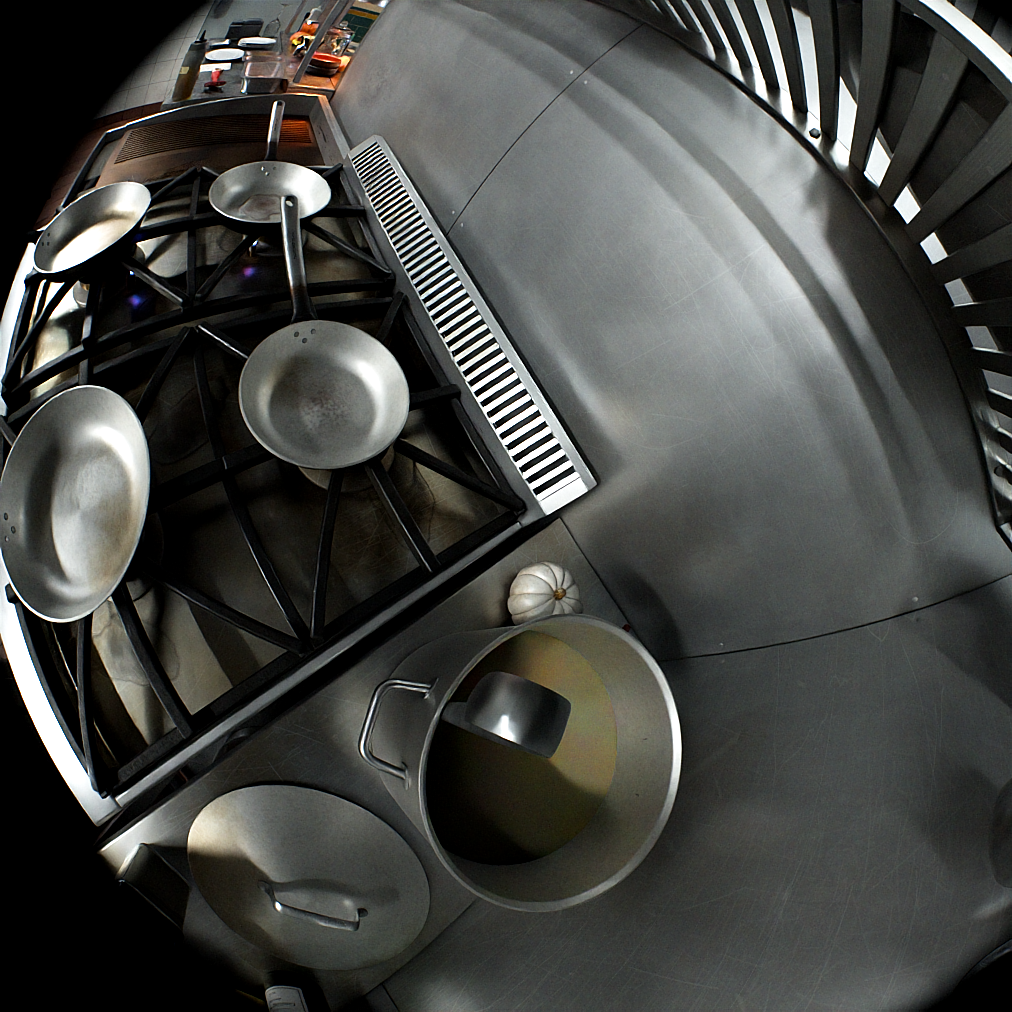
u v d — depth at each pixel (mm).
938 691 222
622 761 343
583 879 195
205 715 141
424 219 427
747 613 476
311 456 285
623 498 514
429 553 348
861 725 259
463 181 432
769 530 416
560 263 420
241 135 305
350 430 325
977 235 113
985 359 187
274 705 572
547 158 359
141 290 169
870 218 223
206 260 252
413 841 237
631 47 230
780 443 372
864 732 249
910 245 209
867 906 87
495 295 491
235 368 283
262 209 278
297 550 294
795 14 118
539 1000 84
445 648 292
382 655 324
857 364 296
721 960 99
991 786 99
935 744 178
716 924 138
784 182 254
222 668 192
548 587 441
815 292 291
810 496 374
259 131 346
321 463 287
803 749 281
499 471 470
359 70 403
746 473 406
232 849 93
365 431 337
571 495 461
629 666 351
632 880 219
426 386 467
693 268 344
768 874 167
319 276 399
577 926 176
